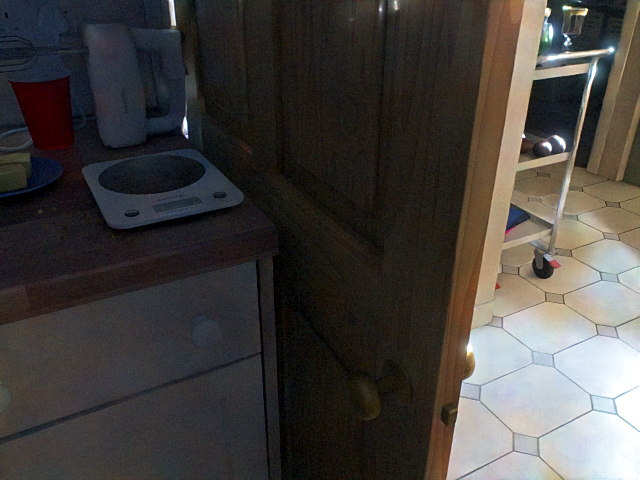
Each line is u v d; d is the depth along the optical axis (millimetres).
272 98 757
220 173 784
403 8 472
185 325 704
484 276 1908
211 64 968
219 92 963
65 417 684
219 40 905
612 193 3038
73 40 1019
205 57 989
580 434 1570
